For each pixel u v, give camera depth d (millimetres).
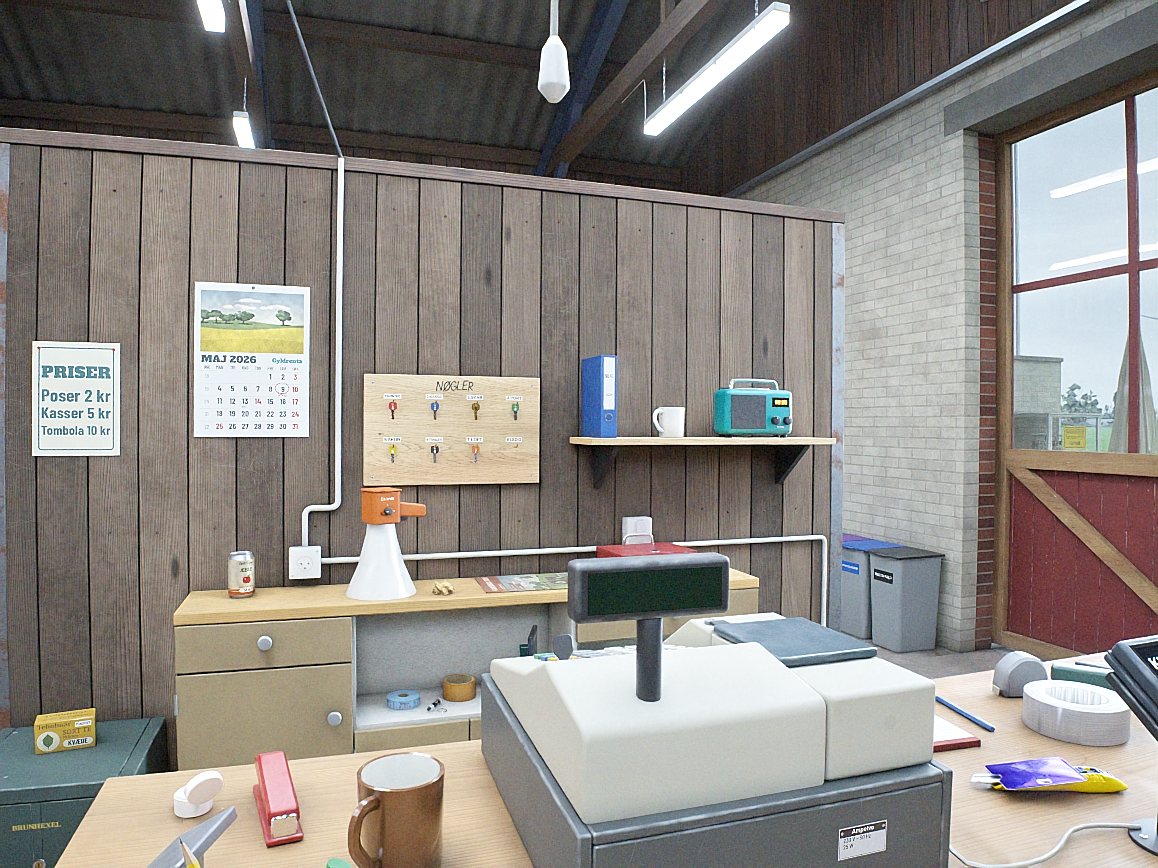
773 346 2588
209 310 2033
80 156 1931
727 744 617
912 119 4752
